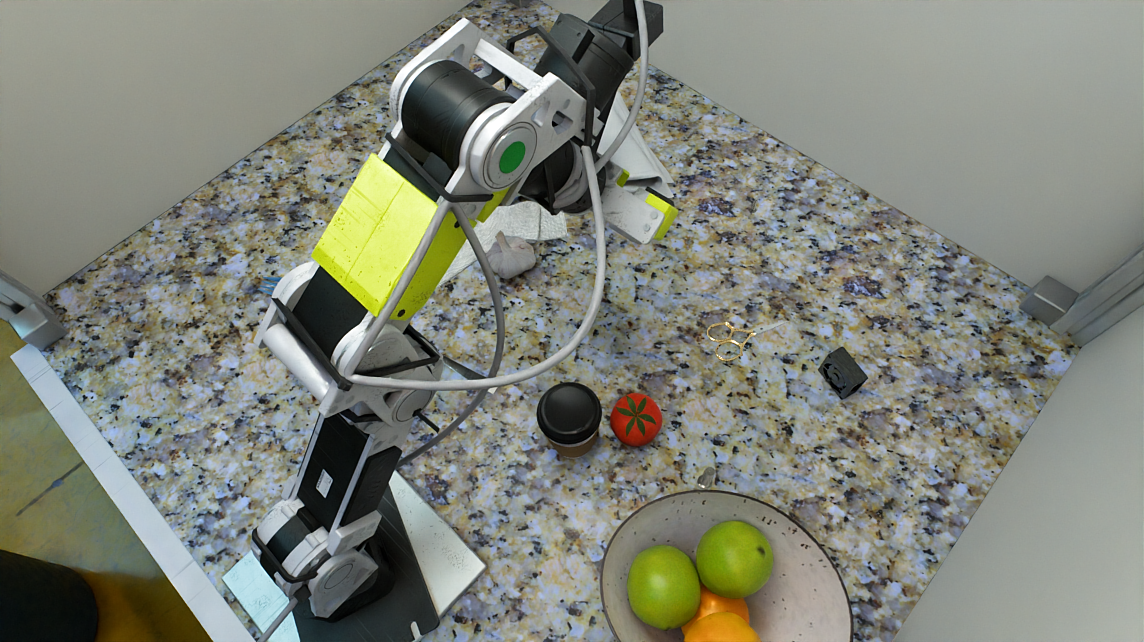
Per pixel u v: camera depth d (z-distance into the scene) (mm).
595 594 676
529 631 662
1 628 1160
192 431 778
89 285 882
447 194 362
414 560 678
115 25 752
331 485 524
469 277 864
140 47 785
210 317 851
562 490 728
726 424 756
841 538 692
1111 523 434
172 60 821
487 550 701
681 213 899
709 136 963
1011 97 682
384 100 1024
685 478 728
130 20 760
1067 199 713
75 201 835
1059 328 785
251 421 781
